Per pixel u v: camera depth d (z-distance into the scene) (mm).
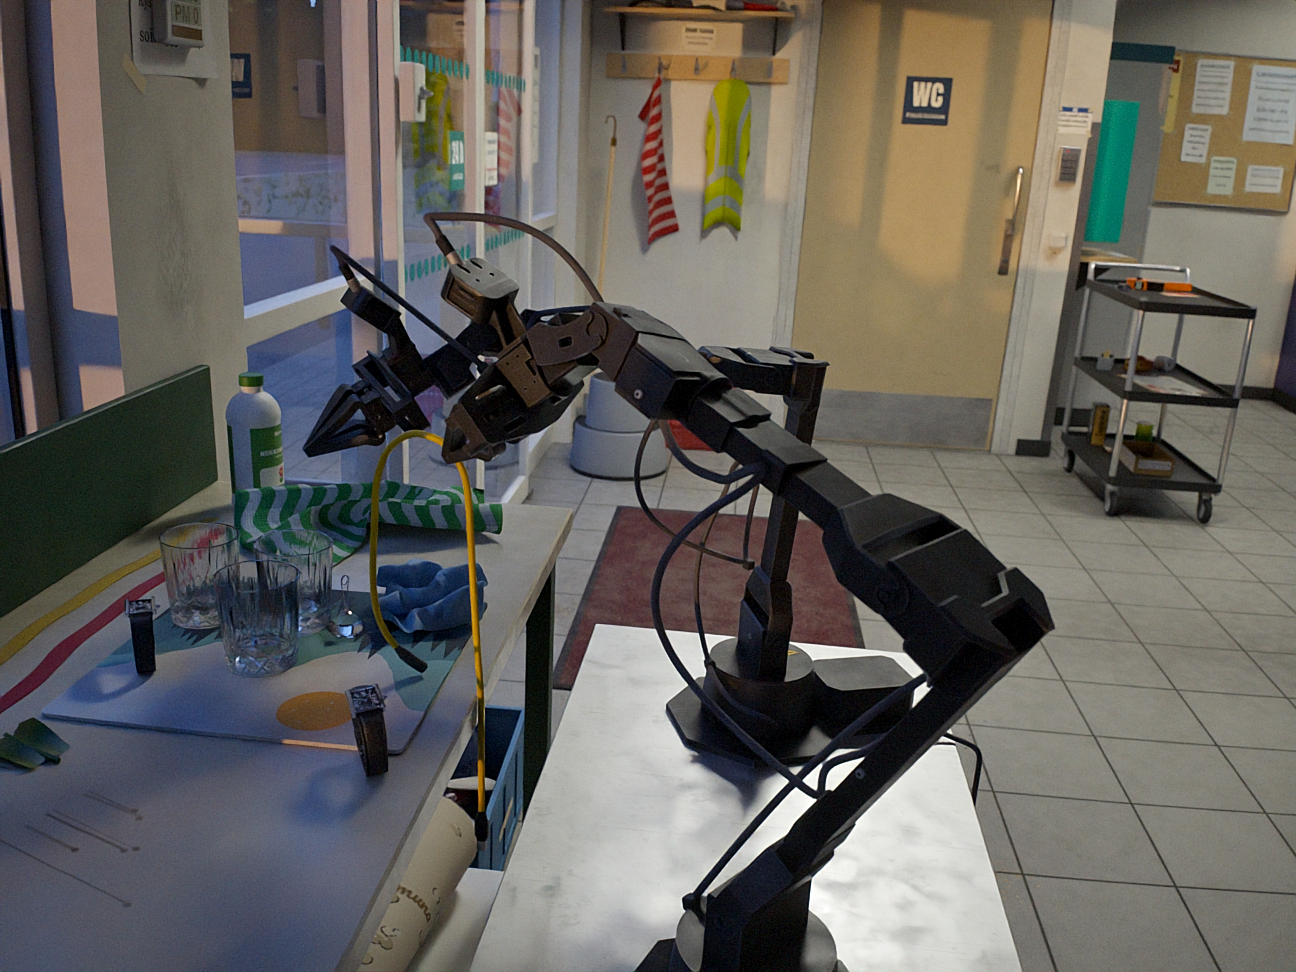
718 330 5246
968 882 1066
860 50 4818
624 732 1306
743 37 4853
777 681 1269
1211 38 6186
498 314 864
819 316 5177
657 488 4526
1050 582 3705
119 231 1345
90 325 1364
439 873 1548
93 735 935
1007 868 2210
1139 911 2089
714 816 1153
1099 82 4739
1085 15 4665
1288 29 6119
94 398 1393
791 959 838
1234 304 4291
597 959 946
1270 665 3148
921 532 713
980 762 1317
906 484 4724
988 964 957
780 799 860
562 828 1122
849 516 683
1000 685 2972
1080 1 4651
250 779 884
